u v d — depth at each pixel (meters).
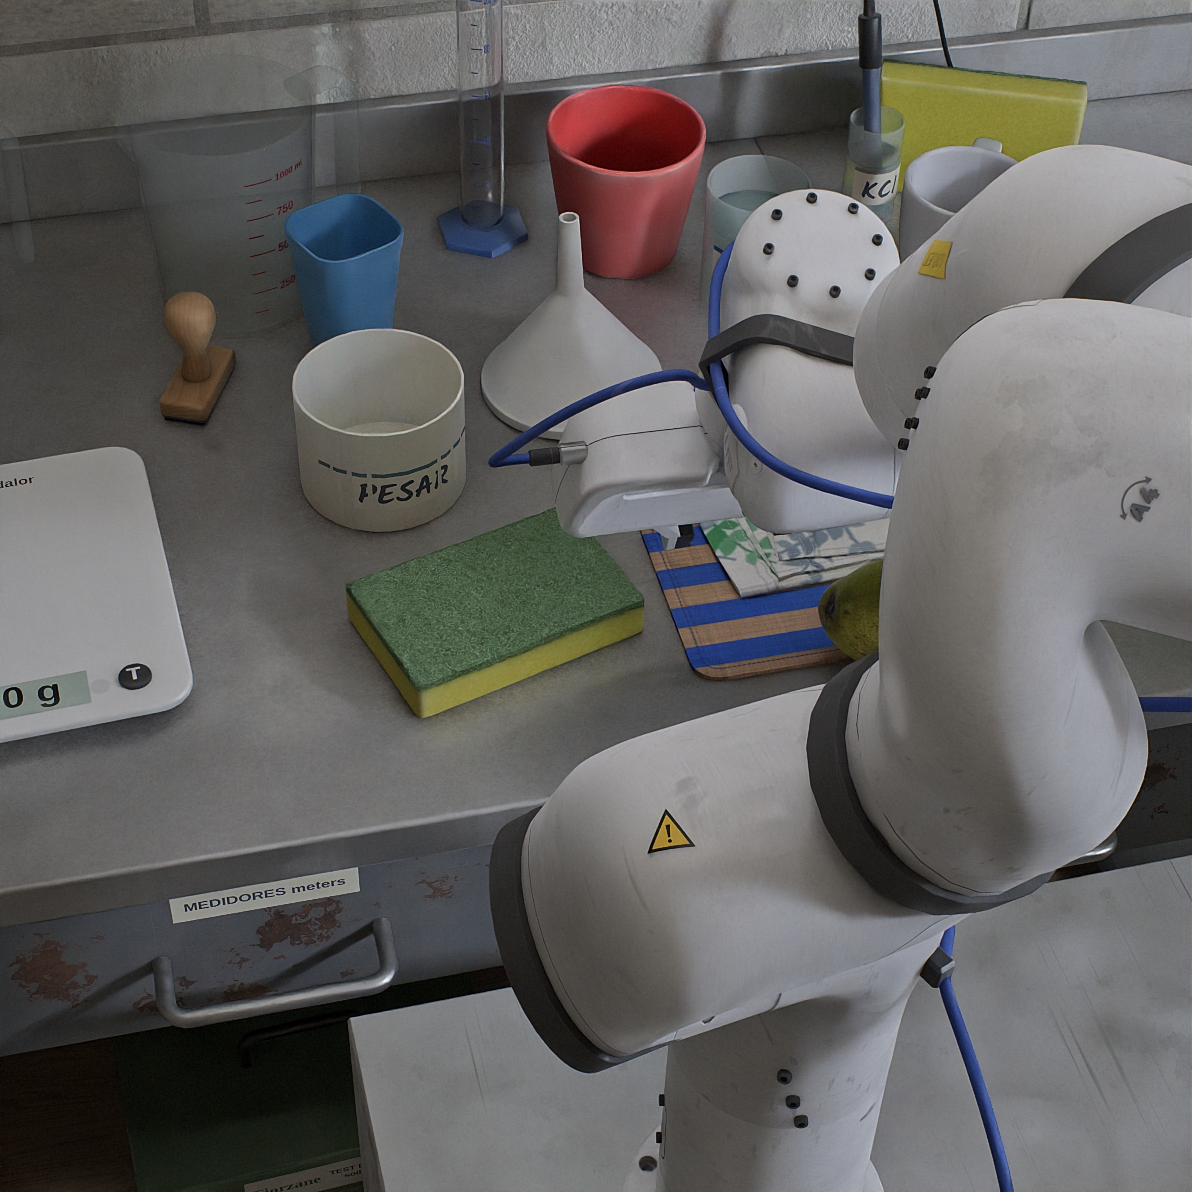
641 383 0.978
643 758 0.696
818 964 0.697
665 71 1.542
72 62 1.440
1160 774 1.272
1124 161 0.656
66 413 1.347
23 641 1.181
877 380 0.764
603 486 1.050
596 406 1.065
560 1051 0.784
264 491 1.300
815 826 0.682
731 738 0.699
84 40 1.436
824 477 0.898
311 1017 1.629
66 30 1.422
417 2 1.473
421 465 1.249
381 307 1.347
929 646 0.564
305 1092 1.624
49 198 1.485
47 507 1.258
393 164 1.533
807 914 0.682
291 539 1.271
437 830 1.128
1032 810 0.593
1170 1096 1.082
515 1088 1.075
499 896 0.791
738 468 0.912
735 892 0.672
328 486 1.262
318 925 1.179
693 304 1.445
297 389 1.268
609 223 1.418
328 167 1.522
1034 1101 1.078
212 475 1.309
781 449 0.894
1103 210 0.643
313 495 1.280
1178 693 1.202
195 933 1.158
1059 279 0.643
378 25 1.476
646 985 0.689
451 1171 1.041
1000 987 1.127
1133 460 0.543
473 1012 1.107
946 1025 1.109
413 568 1.215
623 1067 1.086
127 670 1.163
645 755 0.697
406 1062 1.085
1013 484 0.542
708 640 1.215
